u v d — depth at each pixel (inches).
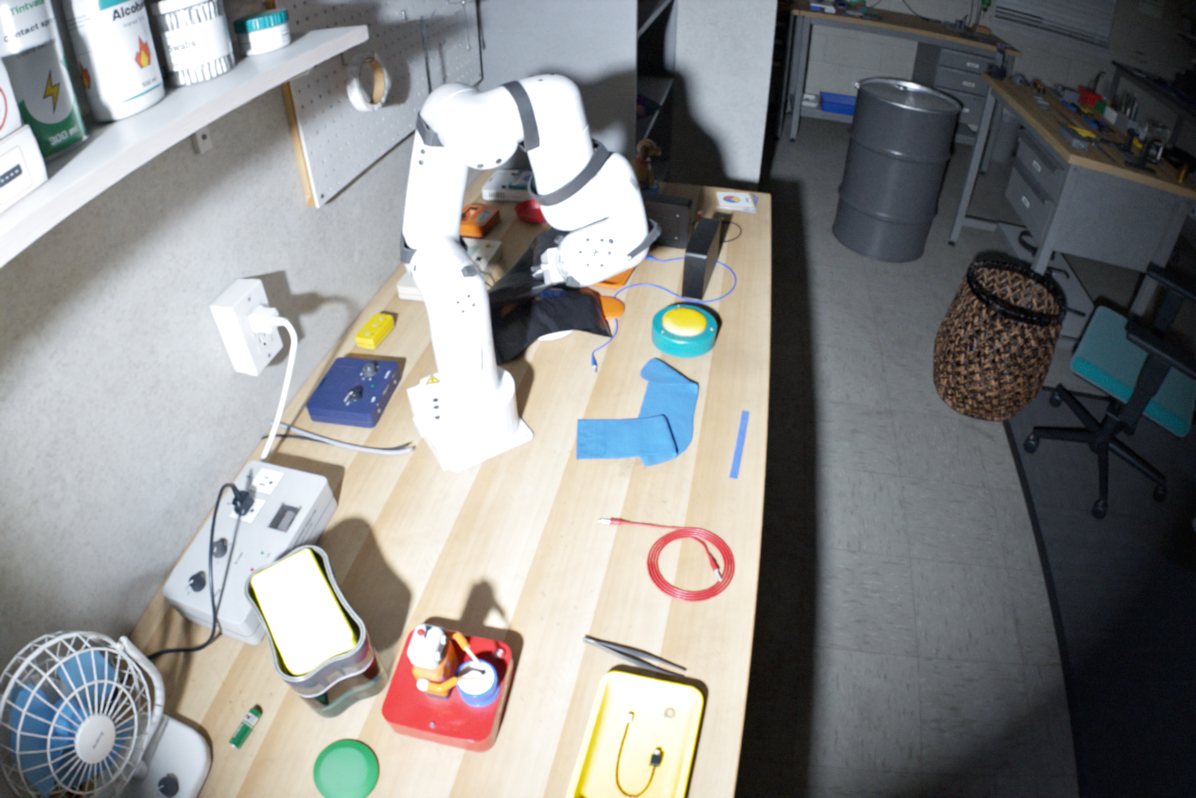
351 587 30.49
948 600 61.17
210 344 32.42
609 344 44.56
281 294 38.14
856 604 61.76
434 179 32.19
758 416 39.17
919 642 57.92
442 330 32.21
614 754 24.40
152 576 29.29
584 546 32.44
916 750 49.72
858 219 110.42
